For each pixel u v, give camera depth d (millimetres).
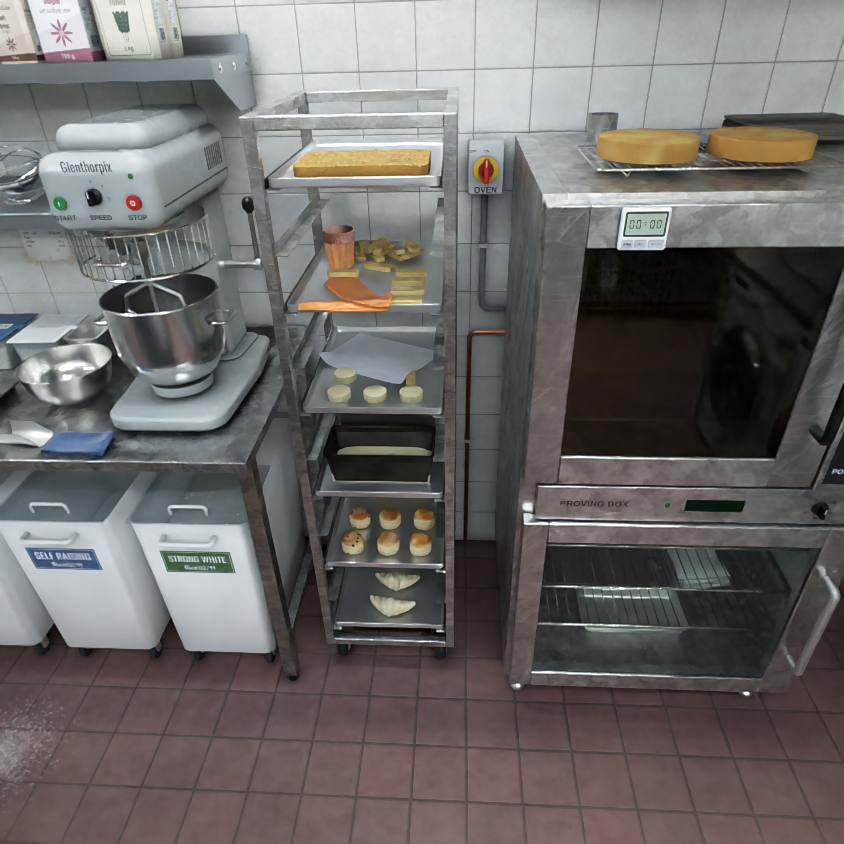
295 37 1577
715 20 1510
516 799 1665
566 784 1694
